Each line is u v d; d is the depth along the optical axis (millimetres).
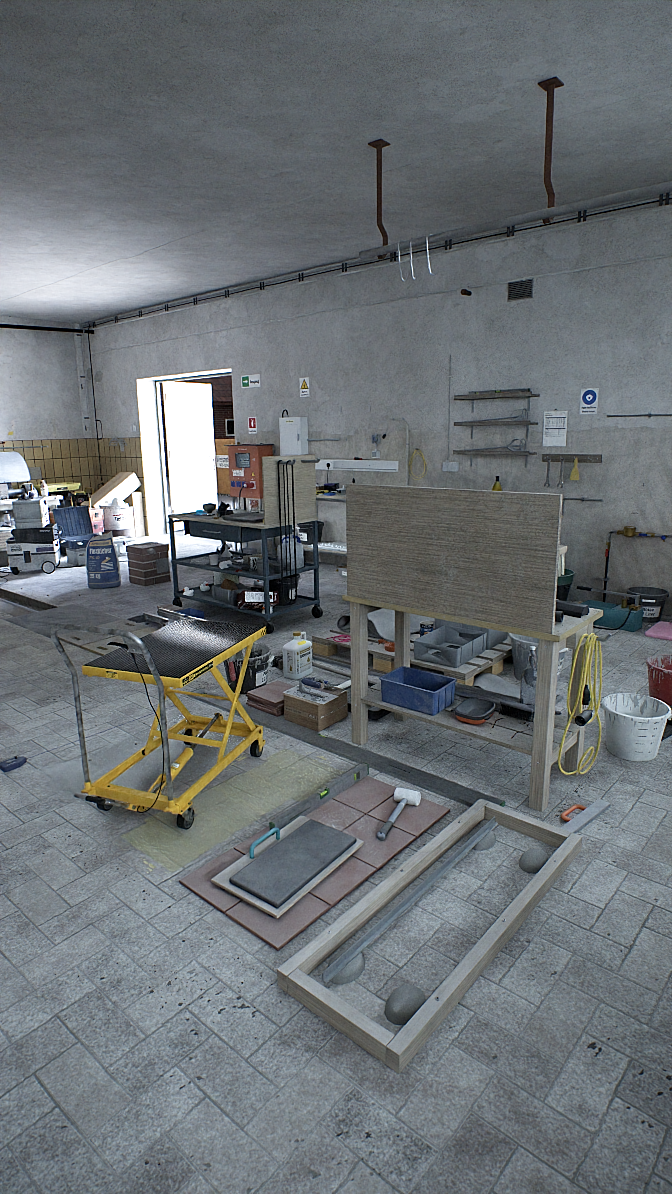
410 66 3147
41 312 9283
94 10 2658
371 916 2098
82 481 10703
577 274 5372
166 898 2211
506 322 5843
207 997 1813
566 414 5641
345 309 6951
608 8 2697
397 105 3537
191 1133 1448
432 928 2057
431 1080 1563
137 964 1931
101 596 6396
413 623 4714
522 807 2710
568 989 1815
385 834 2489
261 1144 1423
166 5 2638
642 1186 1319
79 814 2713
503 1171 1358
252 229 5703
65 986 1853
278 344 7662
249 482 7861
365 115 3648
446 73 3214
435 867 2348
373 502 2911
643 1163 1363
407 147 4081
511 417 5910
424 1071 1587
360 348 6922
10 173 4326
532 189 4834
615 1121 1453
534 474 5942
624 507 5484
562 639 2486
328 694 3522
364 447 7131
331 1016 1711
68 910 2157
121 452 10183
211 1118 1481
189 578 7120
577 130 3850
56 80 3187
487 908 2138
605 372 5379
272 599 5130
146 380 9720
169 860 2411
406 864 2274
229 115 3616
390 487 2836
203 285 7857
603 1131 1432
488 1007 1764
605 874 2287
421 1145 1415
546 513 2404
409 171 4464
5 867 2378
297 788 2891
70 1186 1339
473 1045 1653
